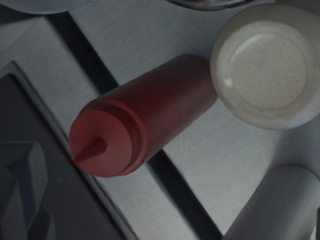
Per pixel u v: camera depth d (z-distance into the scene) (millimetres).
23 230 58
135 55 583
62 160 648
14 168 59
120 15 578
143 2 566
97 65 650
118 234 649
